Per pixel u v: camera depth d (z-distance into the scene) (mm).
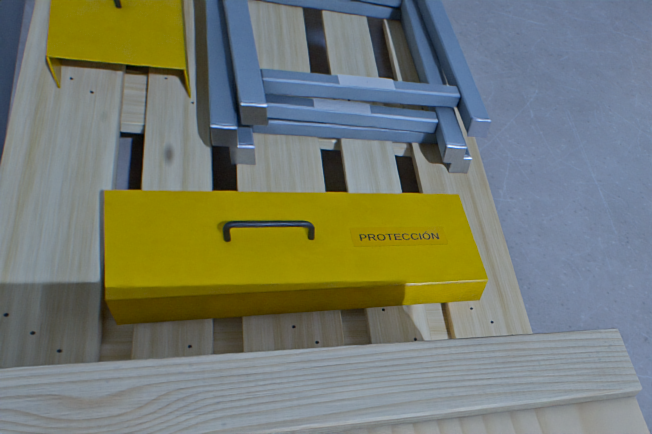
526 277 1315
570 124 1661
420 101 1132
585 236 1444
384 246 971
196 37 1165
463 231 1043
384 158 1159
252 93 968
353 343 955
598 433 531
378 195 1023
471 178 1208
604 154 1640
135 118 1046
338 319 944
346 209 985
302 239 926
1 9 1123
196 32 1172
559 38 1879
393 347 490
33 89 984
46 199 891
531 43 1812
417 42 1253
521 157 1521
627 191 1588
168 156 1000
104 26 1023
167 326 850
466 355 509
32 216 871
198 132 1046
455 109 1305
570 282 1349
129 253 823
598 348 560
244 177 1028
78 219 891
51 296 820
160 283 815
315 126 1101
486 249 1122
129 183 1118
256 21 1245
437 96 1133
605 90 1809
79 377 402
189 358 432
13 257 831
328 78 1052
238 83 970
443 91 1136
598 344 562
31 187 894
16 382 388
